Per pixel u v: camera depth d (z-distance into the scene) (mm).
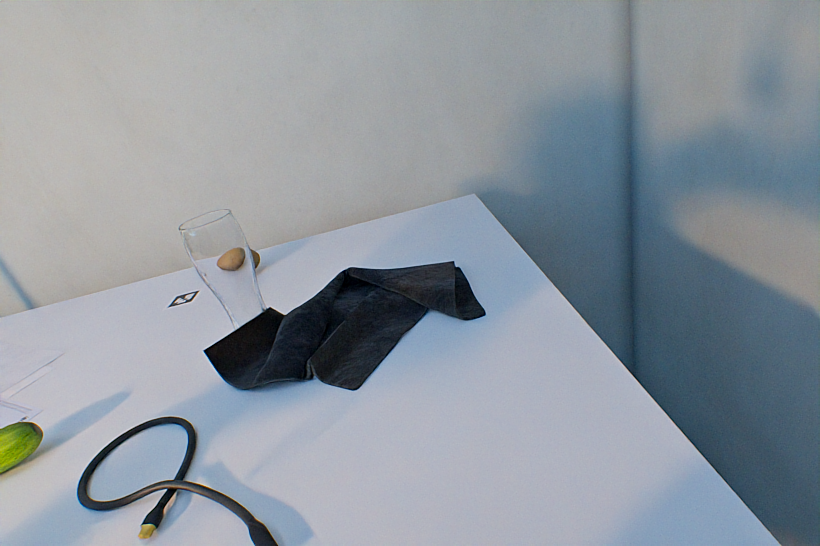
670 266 961
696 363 954
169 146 943
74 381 643
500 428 378
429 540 306
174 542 355
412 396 440
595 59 918
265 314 577
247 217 1021
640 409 360
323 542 324
